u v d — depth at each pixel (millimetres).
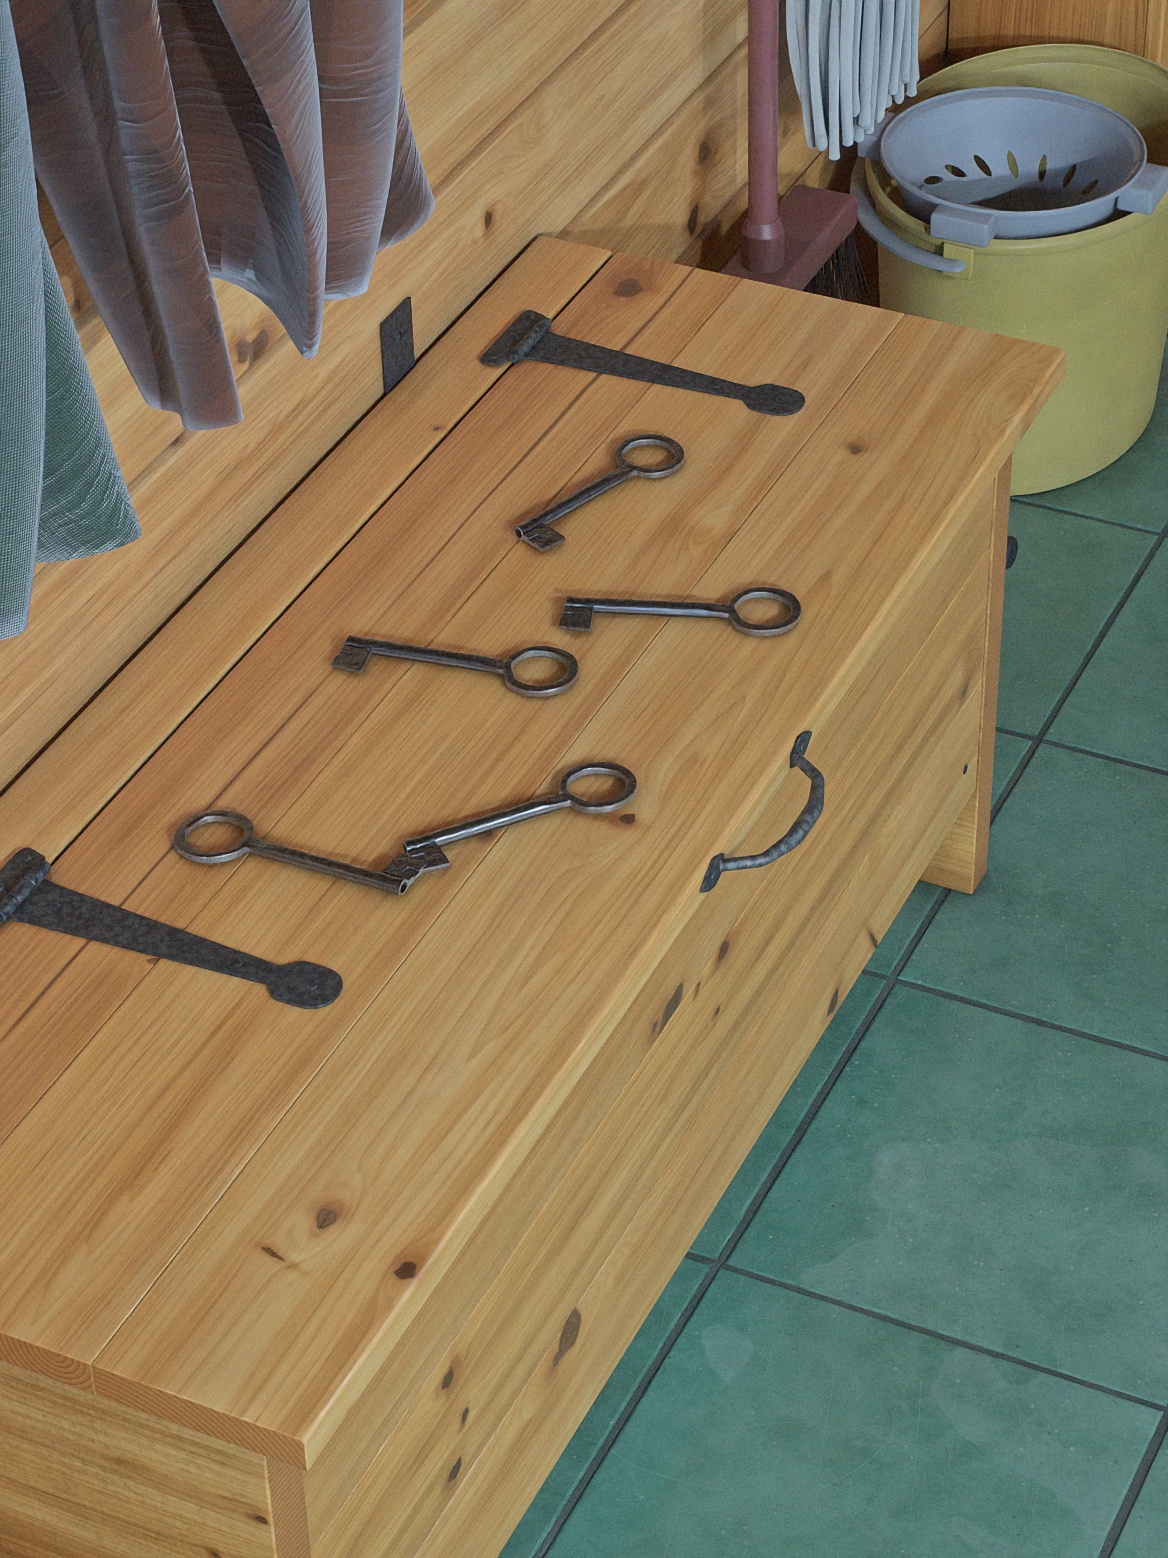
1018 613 2953
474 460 2310
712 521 2249
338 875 1971
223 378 1790
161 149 1730
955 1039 2543
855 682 2262
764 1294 2352
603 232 2660
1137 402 3112
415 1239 1757
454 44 2349
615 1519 2204
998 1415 2264
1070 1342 2312
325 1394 1678
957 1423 2260
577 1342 2087
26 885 1967
